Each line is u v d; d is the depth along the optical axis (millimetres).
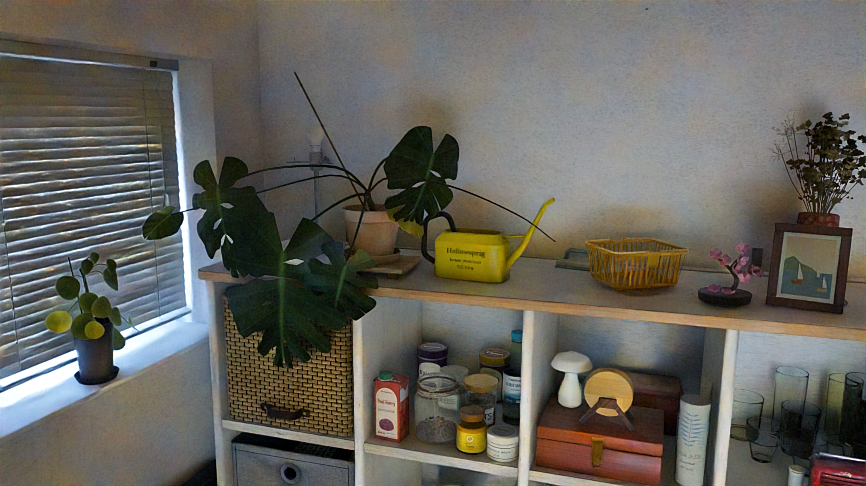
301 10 1772
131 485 1468
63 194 1379
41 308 1345
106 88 1473
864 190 1442
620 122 1572
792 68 1444
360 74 1752
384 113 1750
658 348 1616
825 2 1405
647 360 1629
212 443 1740
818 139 1314
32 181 1308
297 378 1495
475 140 1687
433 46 1679
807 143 1460
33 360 1336
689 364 1599
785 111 1462
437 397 1435
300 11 1774
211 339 1535
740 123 1494
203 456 1707
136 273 1594
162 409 1549
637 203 1592
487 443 1402
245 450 1575
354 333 1416
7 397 1307
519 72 1625
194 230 1740
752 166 1501
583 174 1619
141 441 1489
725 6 1463
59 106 1360
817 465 1213
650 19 1514
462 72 1668
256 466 1573
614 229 1619
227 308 1522
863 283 1411
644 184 1580
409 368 1724
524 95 1630
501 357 1646
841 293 1180
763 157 1491
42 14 1184
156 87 1615
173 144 1689
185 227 1747
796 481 1274
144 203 1602
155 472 1539
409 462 1771
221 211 1408
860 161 1260
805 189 1350
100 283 1491
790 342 1521
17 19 1139
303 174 1854
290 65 1810
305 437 1508
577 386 1432
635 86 1549
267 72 1835
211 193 1417
